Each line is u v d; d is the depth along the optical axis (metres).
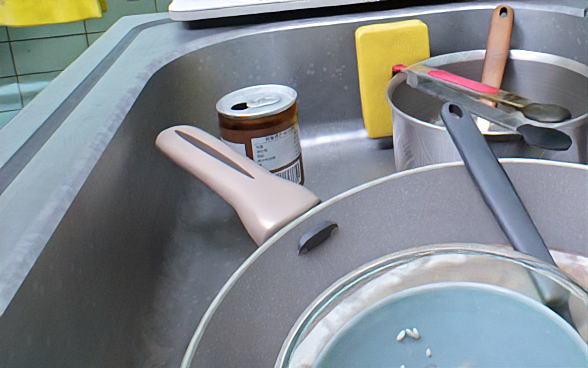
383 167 0.553
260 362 0.281
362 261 0.352
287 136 0.478
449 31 0.627
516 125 0.414
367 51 0.560
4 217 0.260
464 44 0.633
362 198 0.360
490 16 0.630
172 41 0.532
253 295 0.291
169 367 0.334
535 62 0.582
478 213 0.383
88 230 0.294
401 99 0.541
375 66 0.564
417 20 0.584
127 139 0.377
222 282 0.405
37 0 1.037
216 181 0.366
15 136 0.334
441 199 0.381
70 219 0.276
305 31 0.586
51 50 1.317
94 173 0.314
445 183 0.382
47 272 0.246
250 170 0.374
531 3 0.621
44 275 0.243
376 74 0.565
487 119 0.431
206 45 0.534
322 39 0.592
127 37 0.544
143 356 0.330
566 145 0.380
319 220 0.339
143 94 0.430
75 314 0.264
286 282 0.313
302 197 0.353
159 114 0.463
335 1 0.593
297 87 0.592
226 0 0.584
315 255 0.332
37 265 0.239
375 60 0.563
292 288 0.315
